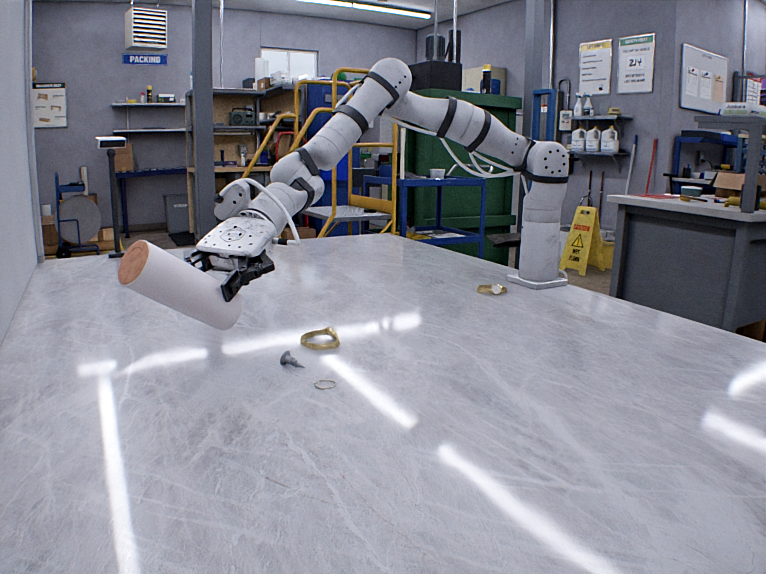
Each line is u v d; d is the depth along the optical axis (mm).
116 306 1090
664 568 393
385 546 432
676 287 2257
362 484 520
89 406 654
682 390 726
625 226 2429
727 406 671
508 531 450
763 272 2147
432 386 747
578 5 5688
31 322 970
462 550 428
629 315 1082
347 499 495
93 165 6735
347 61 8110
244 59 7375
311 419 648
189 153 5523
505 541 437
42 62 6134
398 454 575
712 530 433
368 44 8207
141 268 661
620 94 5396
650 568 395
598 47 5542
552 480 525
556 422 644
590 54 5651
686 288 2214
